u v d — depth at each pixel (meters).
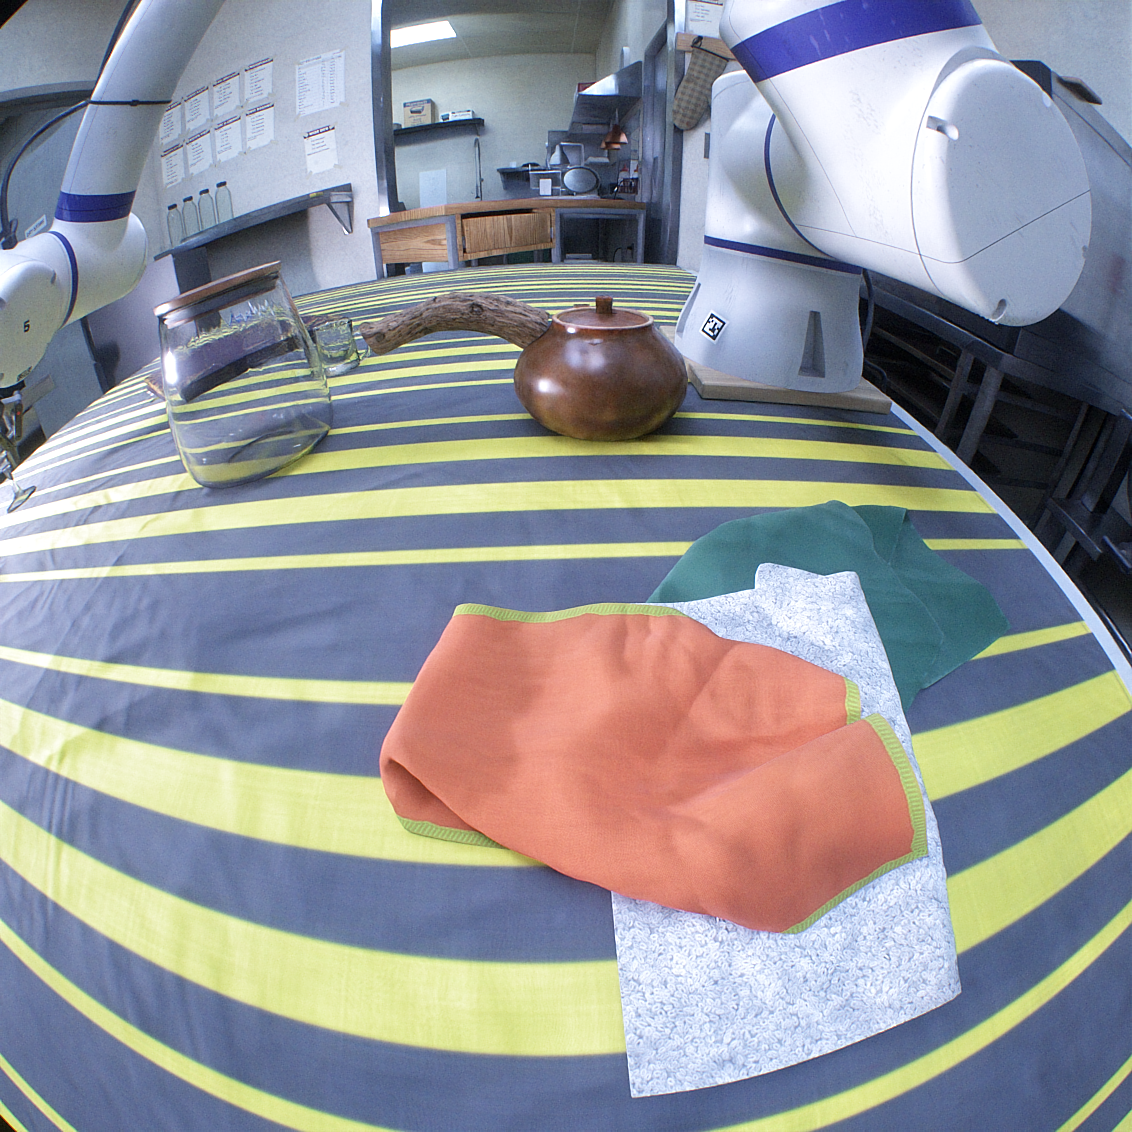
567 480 0.286
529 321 0.293
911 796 0.104
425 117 3.867
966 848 0.118
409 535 0.248
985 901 0.101
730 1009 0.090
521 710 0.169
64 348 1.186
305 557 0.235
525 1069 0.082
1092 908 0.080
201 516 0.268
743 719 0.153
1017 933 0.087
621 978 0.100
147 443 0.381
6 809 0.095
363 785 0.146
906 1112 0.052
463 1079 0.078
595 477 0.289
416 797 0.142
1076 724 0.145
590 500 0.270
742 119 0.258
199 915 0.100
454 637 0.187
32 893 0.074
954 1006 0.076
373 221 1.306
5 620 0.184
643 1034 0.087
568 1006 0.097
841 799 0.108
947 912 0.094
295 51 0.858
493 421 0.349
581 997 0.099
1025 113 0.082
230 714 0.161
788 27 0.106
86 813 0.113
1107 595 0.824
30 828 0.095
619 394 0.279
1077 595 0.214
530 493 0.276
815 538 0.213
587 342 0.278
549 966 0.106
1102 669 0.165
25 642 0.173
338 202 1.311
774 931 0.103
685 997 0.094
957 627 0.194
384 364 0.474
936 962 0.083
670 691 0.160
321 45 0.873
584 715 0.157
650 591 0.217
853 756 0.113
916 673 0.171
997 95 0.081
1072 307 0.510
